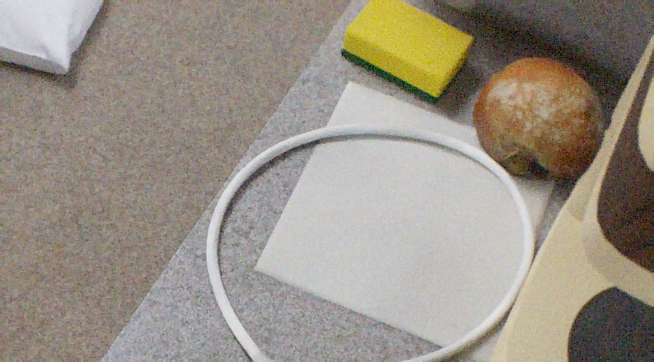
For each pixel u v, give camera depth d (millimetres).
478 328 716
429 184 786
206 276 735
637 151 438
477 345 717
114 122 1984
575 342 668
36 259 1820
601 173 512
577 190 722
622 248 470
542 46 868
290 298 729
